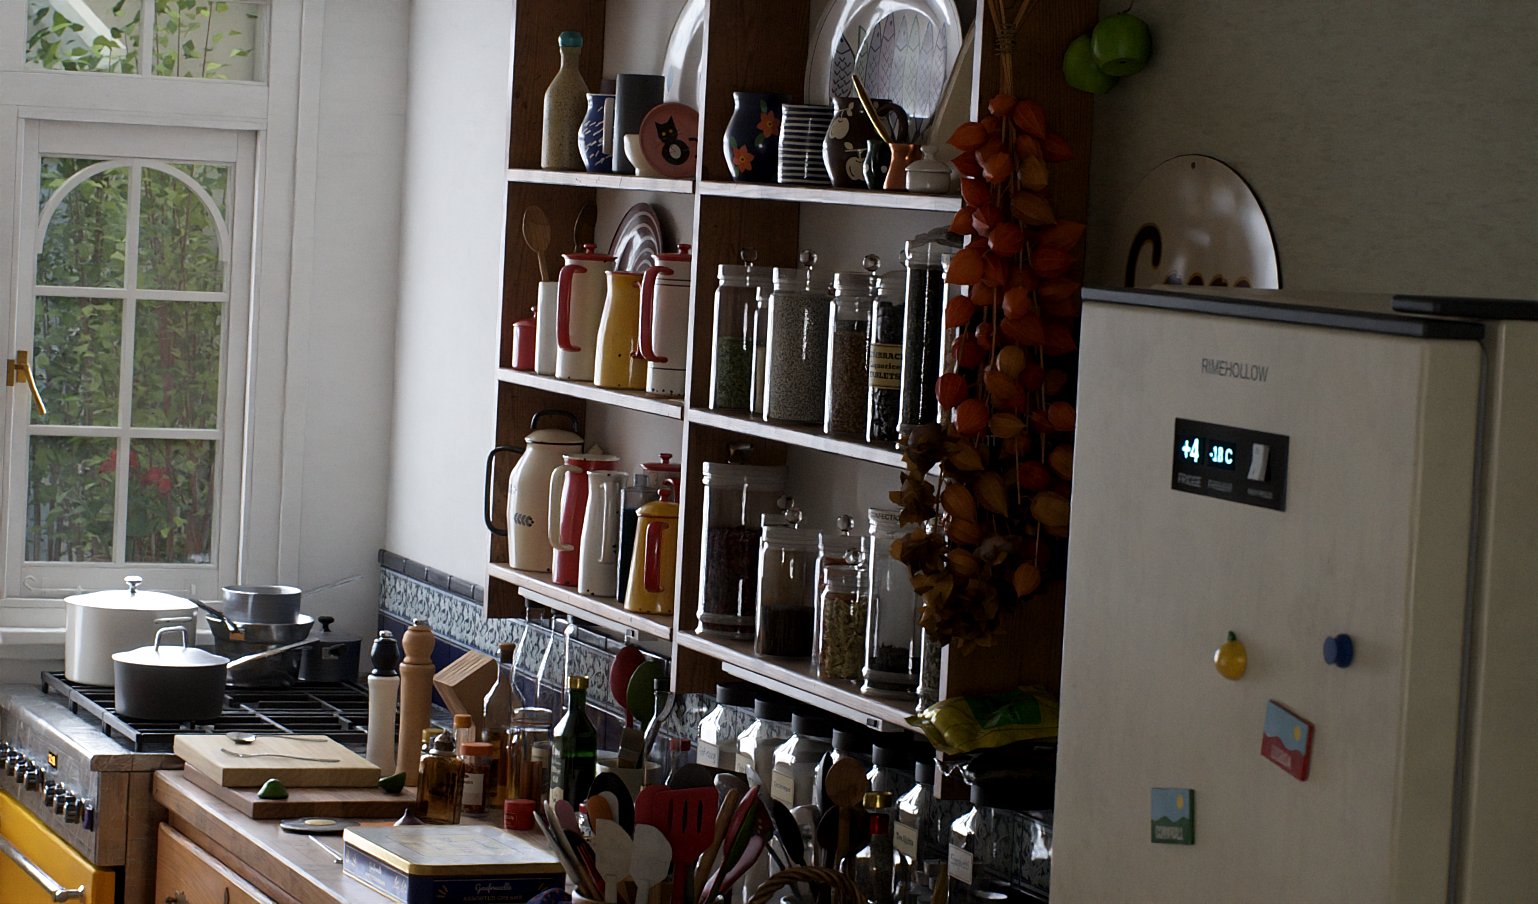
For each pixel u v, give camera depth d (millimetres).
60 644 8017
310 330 8188
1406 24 4586
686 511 6221
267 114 8128
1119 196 5241
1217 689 3443
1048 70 5289
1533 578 3195
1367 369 3225
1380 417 3204
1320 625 3283
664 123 6451
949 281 5170
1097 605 3657
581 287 6766
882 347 5547
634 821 5470
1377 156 4638
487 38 7731
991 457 5296
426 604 7970
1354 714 3230
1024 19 5248
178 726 7378
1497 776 3197
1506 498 3182
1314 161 4772
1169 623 3527
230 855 6795
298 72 8141
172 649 7471
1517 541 3188
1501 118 4395
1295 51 4821
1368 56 4662
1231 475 3426
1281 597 3344
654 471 6615
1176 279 5077
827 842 5344
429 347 8027
